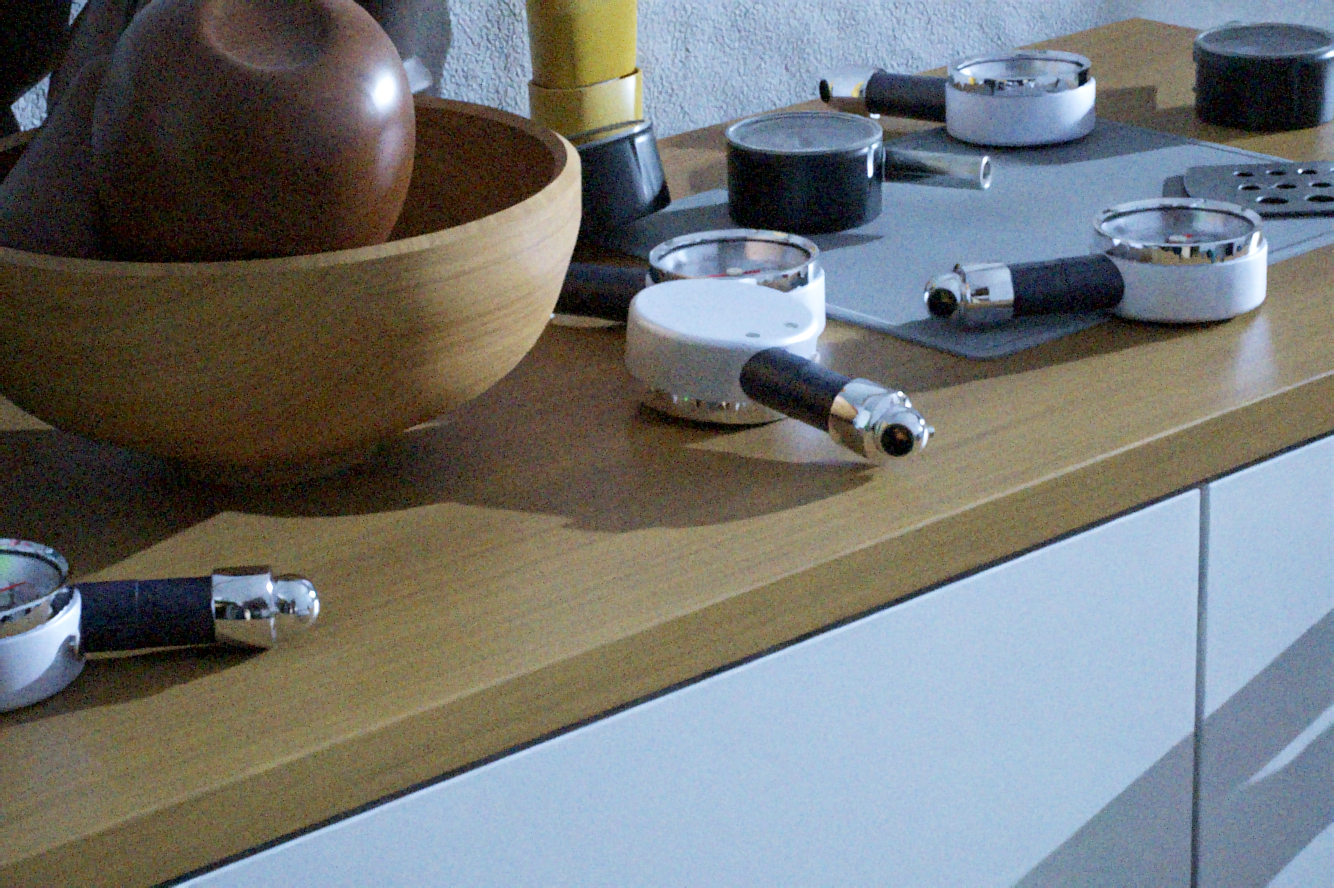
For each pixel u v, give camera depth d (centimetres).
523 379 102.8
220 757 78.0
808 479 93.9
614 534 90.4
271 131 84.9
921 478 93.6
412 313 88.2
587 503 92.7
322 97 85.5
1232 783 103.2
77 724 80.0
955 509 91.4
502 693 81.9
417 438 98.1
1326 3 156.7
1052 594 95.2
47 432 99.7
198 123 84.9
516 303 91.2
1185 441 97.2
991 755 95.2
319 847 79.4
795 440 96.9
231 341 86.9
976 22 141.5
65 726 79.9
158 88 85.4
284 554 89.9
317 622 85.4
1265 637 102.5
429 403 90.9
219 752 78.3
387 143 87.0
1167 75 135.9
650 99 130.4
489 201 100.7
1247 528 100.5
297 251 86.8
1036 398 99.6
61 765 77.9
